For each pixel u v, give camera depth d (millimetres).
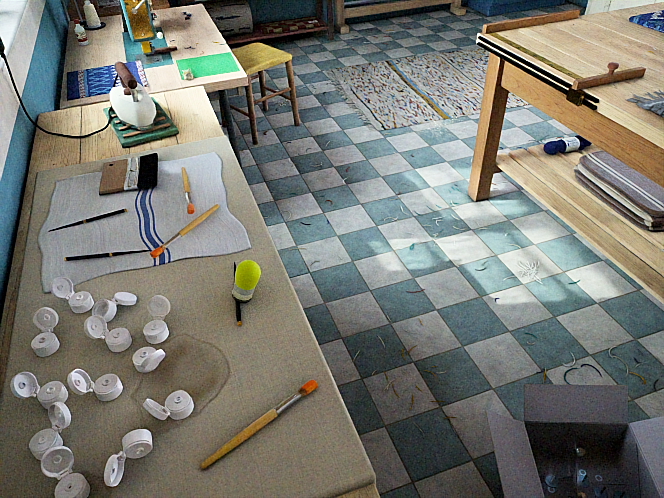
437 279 2227
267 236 1086
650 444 1439
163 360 847
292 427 744
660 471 1383
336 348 1963
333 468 695
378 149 3105
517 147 3052
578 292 2135
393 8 4868
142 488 685
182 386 806
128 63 2210
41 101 1746
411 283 2216
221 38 2432
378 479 1571
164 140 1460
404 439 1667
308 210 2656
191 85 2015
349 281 2241
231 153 1363
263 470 697
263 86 3453
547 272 2233
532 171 2473
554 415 1520
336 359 1923
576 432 1548
